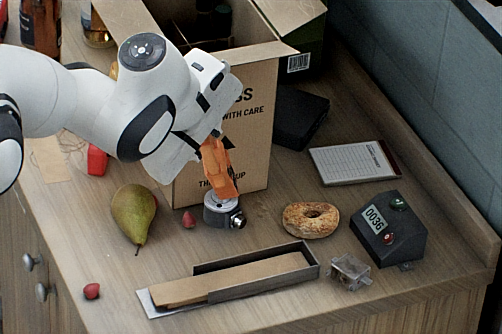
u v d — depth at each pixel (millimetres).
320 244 2513
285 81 2869
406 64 2704
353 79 2836
